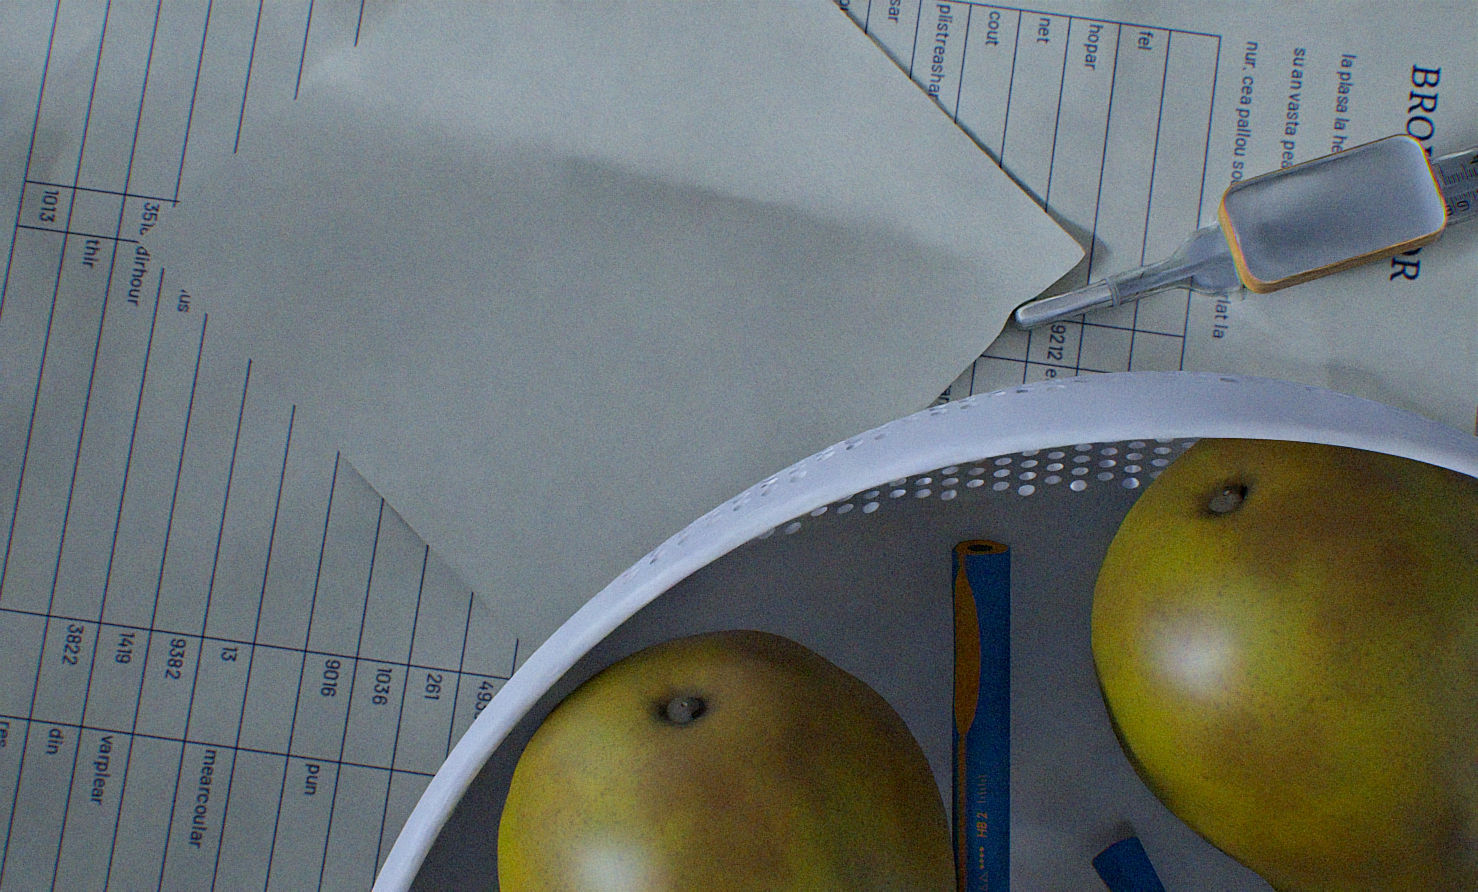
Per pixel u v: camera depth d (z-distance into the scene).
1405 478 0.570
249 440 0.708
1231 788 0.571
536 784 0.571
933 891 0.573
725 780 0.559
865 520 0.630
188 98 0.722
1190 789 0.576
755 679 0.572
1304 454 0.573
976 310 0.712
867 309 0.713
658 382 0.710
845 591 0.645
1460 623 0.563
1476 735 0.568
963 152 0.720
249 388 0.710
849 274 0.715
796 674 0.573
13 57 0.724
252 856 0.692
